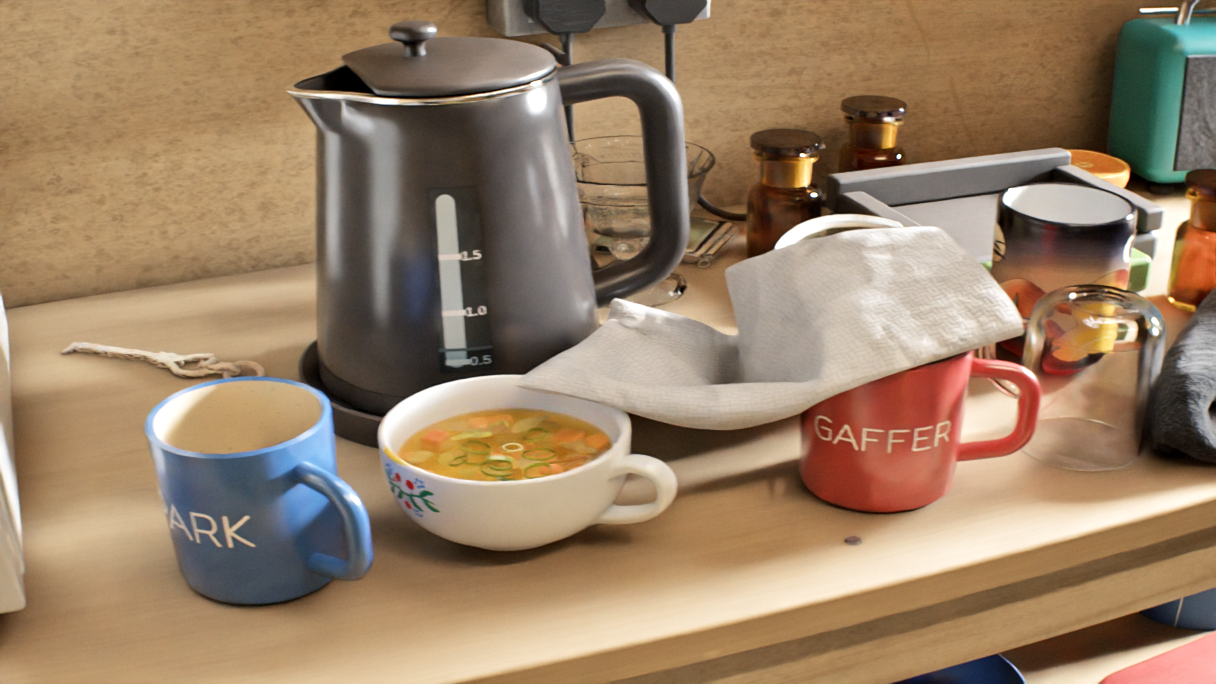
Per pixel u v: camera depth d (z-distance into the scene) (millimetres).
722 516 740
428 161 747
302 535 659
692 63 1102
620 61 817
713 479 774
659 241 875
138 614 663
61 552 712
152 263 1030
